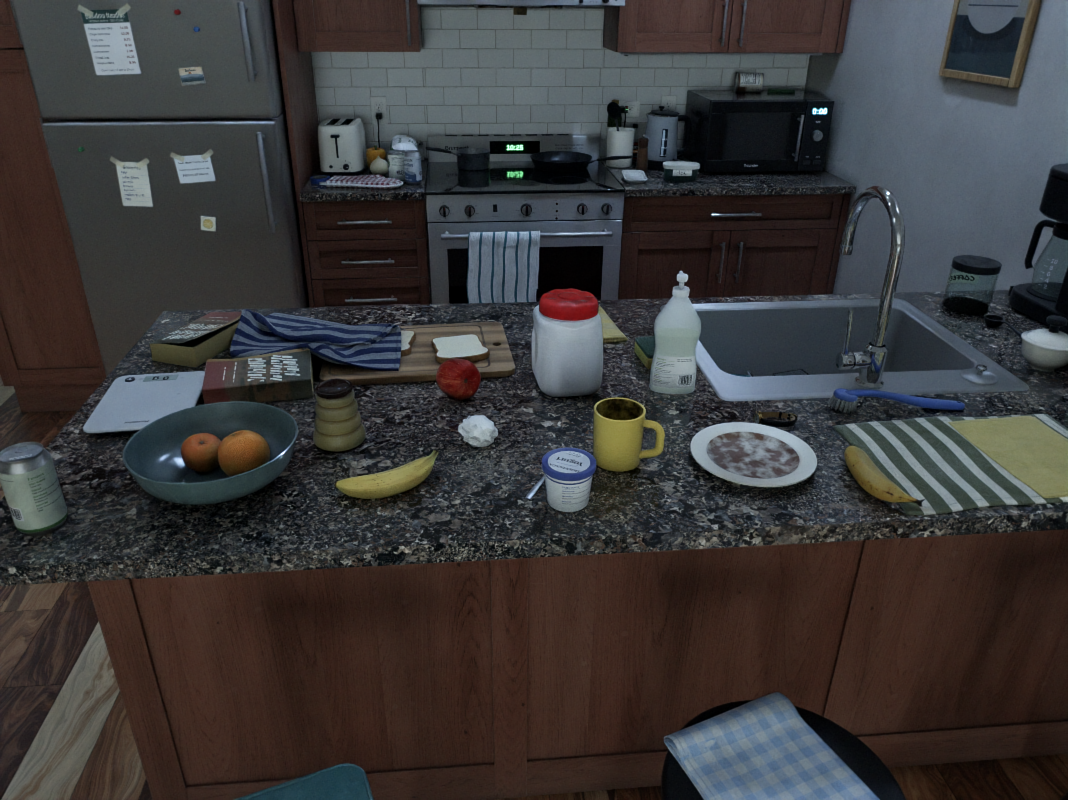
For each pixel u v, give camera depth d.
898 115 2.867
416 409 1.478
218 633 1.522
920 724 1.825
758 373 2.022
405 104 3.486
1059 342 1.604
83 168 2.766
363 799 1.045
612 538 1.146
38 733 1.939
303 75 3.172
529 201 3.087
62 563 1.079
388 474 1.215
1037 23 2.176
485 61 3.439
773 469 1.292
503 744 1.716
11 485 1.084
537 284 3.204
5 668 2.121
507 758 1.737
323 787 1.060
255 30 2.627
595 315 1.482
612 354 1.705
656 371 1.528
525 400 1.513
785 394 1.535
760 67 3.555
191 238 2.905
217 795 1.706
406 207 3.085
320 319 1.869
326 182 3.067
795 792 1.085
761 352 2.000
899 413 1.479
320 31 3.051
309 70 3.312
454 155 3.538
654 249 3.261
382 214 3.096
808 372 2.034
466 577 1.518
